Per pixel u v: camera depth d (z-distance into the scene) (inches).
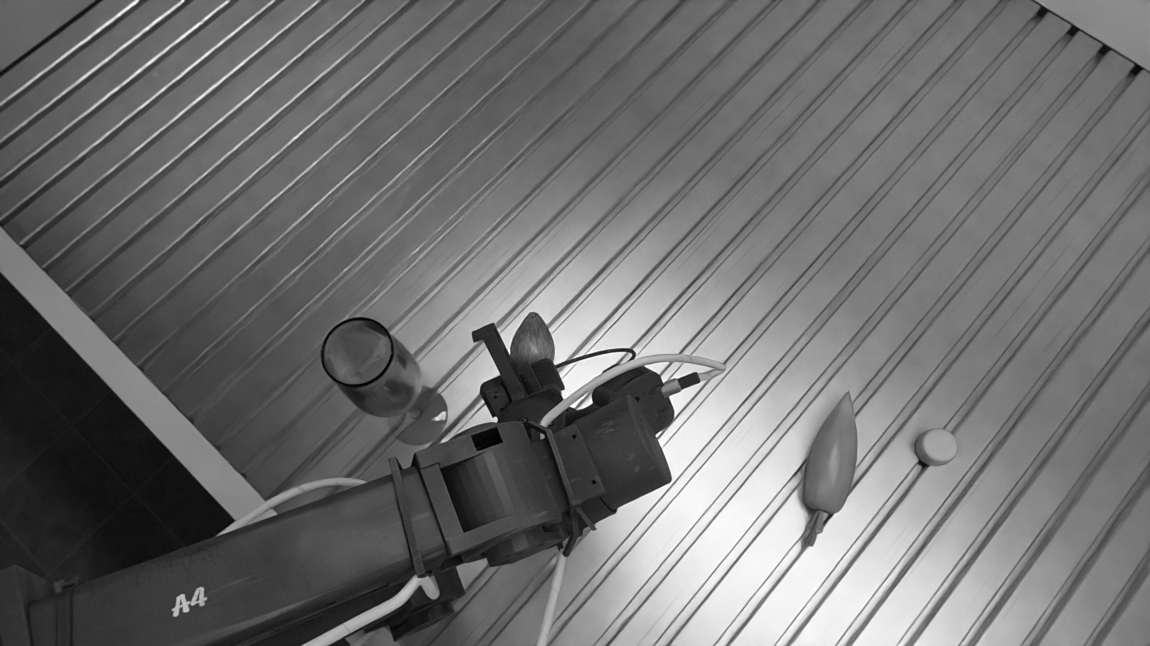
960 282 33.88
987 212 34.36
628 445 20.29
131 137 36.25
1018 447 31.19
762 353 32.55
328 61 37.37
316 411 32.11
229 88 36.99
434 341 33.45
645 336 33.36
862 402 32.32
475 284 33.72
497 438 19.77
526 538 18.31
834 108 36.11
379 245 34.78
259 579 16.45
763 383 32.64
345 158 35.73
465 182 35.26
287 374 32.66
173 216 34.96
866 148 35.59
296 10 38.31
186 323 33.48
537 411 23.80
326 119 36.85
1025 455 31.09
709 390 32.58
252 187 35.35
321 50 37.57
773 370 32.81
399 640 29.39
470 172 35.41
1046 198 34.52
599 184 35.11
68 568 63.54
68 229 34.85
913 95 36.29
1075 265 34.03
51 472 65.96
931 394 31.90
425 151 35.82
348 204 35.01
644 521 30.99
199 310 33.60
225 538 16.65
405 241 34.40
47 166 35.84
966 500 30.58
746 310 33.15
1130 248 33.72
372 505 17.55
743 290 33.93
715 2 38.05
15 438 66.91
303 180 35.82
